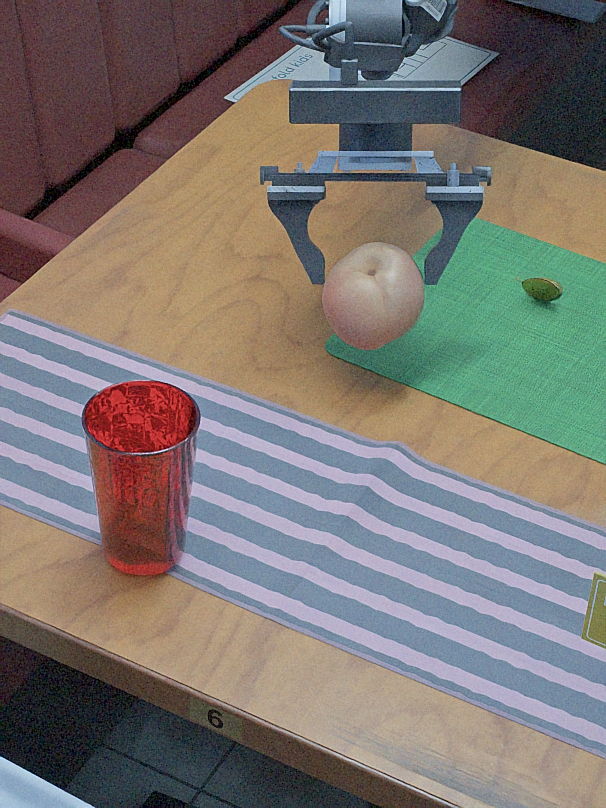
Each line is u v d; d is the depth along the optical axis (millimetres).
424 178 1353
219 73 2418
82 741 1905
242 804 2025
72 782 2039
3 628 1231
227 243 1571
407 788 1113
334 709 1158
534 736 1147
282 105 1763
